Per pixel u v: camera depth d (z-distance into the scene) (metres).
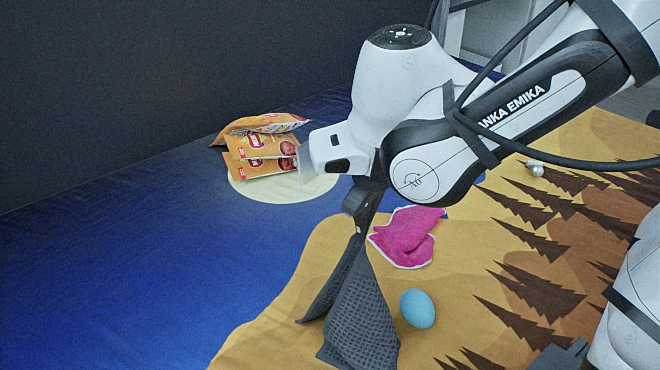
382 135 0.695
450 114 0.539
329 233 1.269
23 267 1.164
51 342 1.010
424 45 0.631
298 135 1.620
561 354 0.949
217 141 1.514
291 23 1.645
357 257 0.875
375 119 0.680
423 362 0.989
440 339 1.030
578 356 0.962
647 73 0.487
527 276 1.167
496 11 2.936
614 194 1.409
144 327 1.041
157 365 0.974
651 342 0.522
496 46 3.009
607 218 1.330
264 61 1.636
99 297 1.100
